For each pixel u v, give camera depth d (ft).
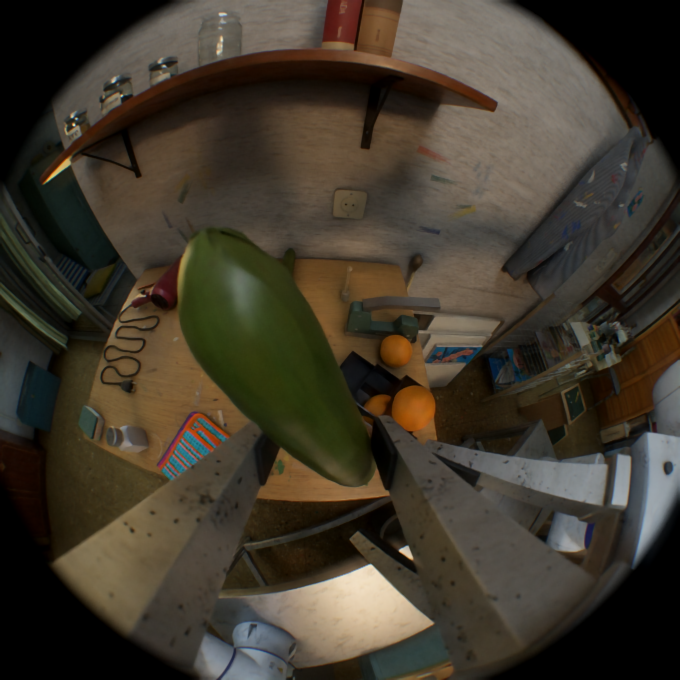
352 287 1.809
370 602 0.826
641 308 2.173
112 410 0.947
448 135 0.913
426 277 2.301
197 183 1.140
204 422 1.079
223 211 1.435
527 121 0.576
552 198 1.083
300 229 1.716
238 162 1.082
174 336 1.371
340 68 0.384
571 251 1.154
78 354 3.091
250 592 0.798
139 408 1.031
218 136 0.855
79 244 2.887
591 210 0.721
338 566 2.187
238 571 1.824
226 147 0.950
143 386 1.120
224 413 1.162
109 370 1.094
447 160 1.097
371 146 1.071
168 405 1.104
